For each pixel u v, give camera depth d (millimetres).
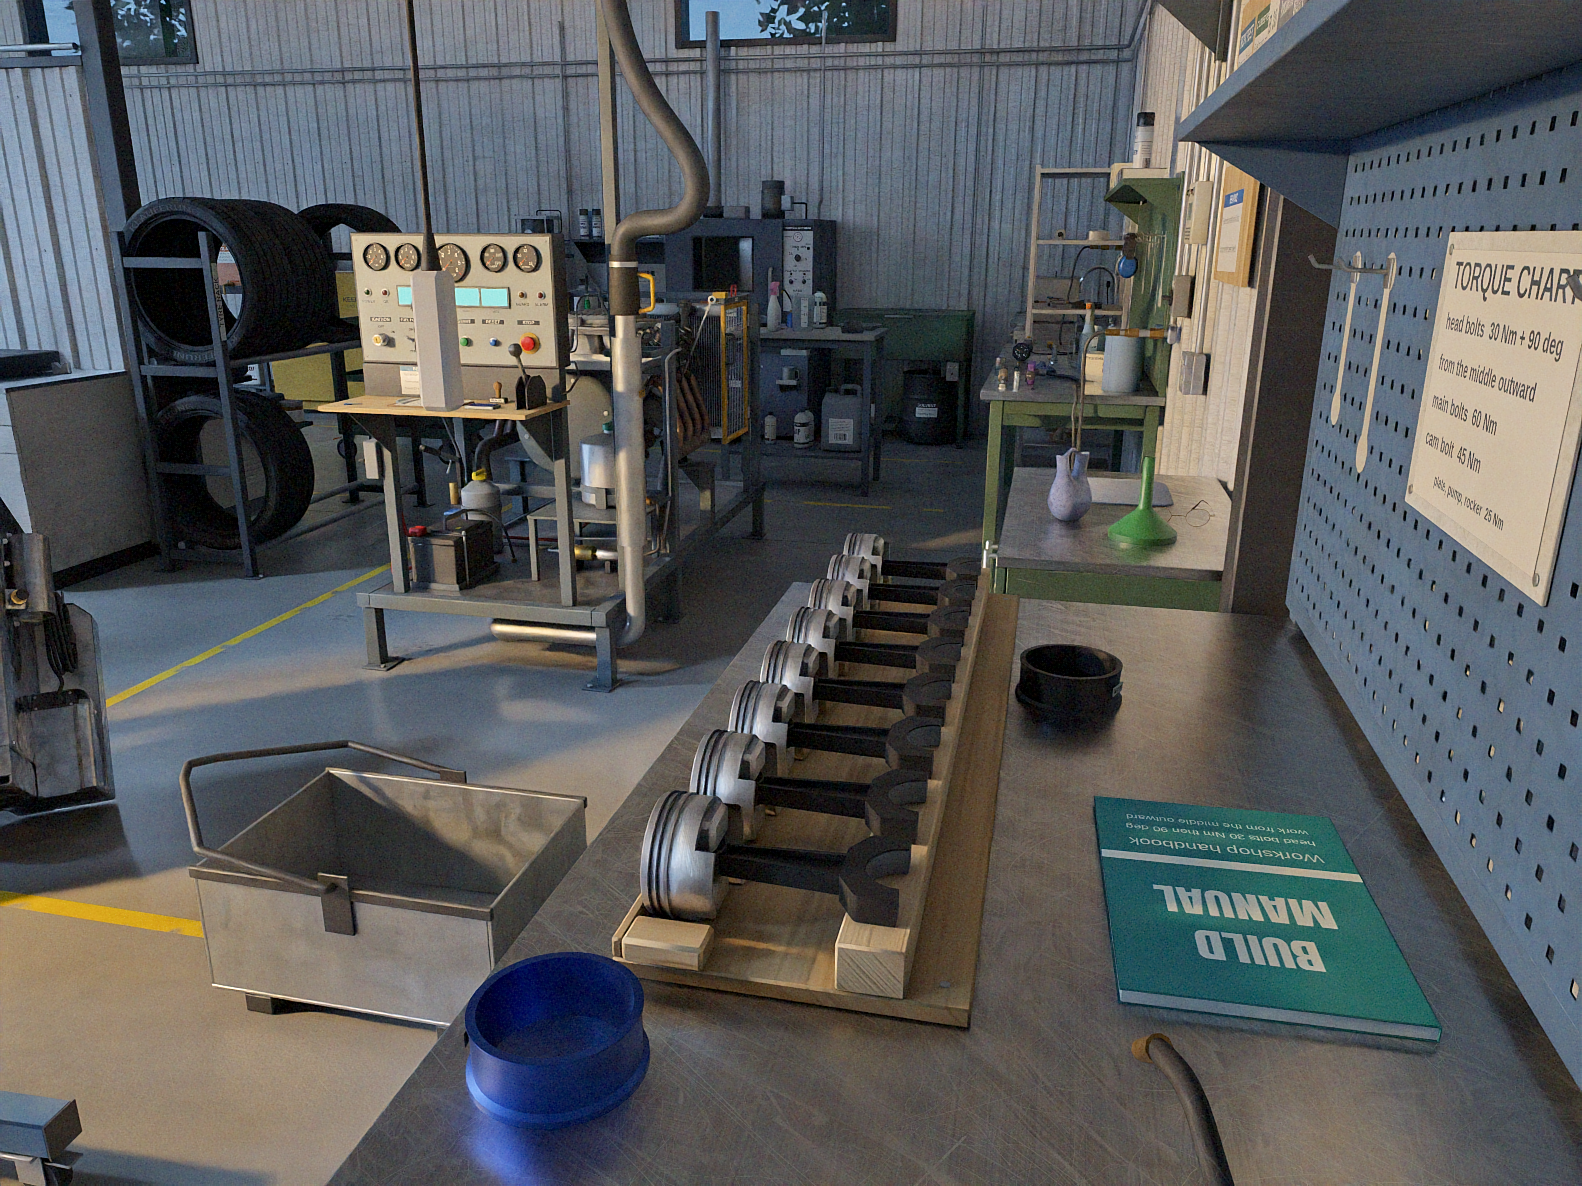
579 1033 777
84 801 2910
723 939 856
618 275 3383
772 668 1171
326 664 3929
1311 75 874
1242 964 834
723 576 4962
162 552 4966
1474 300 963
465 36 8588
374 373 3568
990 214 8116
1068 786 1130
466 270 3398
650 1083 732
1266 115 1163
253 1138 1873
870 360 6255
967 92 7916
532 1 8410
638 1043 733
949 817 1038
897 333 7798
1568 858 738
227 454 5698
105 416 4887
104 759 2920
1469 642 932
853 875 831
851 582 1491
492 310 3420
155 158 9458
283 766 3178
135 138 9447
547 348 3415
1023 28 7724
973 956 838
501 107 8674
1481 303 946
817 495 6511
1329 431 1447
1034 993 821
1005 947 874
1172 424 3590
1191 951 849
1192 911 899
